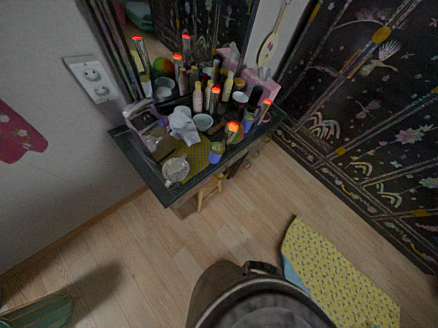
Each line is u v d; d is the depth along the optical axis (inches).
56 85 14.85
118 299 31.18
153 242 37.80
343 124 43.44
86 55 14.70
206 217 44.15
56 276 30.76
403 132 35.29
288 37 40.26
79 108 17.63
